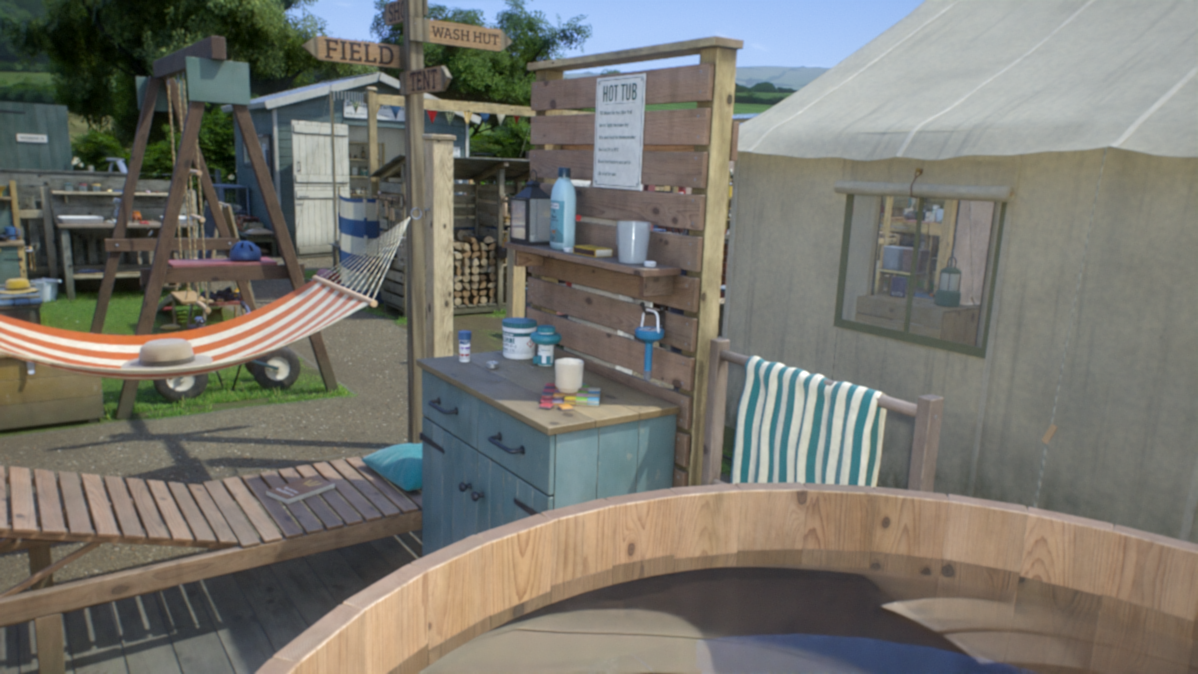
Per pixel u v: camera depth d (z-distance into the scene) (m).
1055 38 3.961
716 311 2.339
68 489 2.739
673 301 2.366
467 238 8.565
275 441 4.624
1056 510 3.250
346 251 8.928
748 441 2.228
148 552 3.319
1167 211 2.845
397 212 8.071
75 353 3.446
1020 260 3.270
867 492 1.597
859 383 3.943
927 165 3.532
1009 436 3.372
